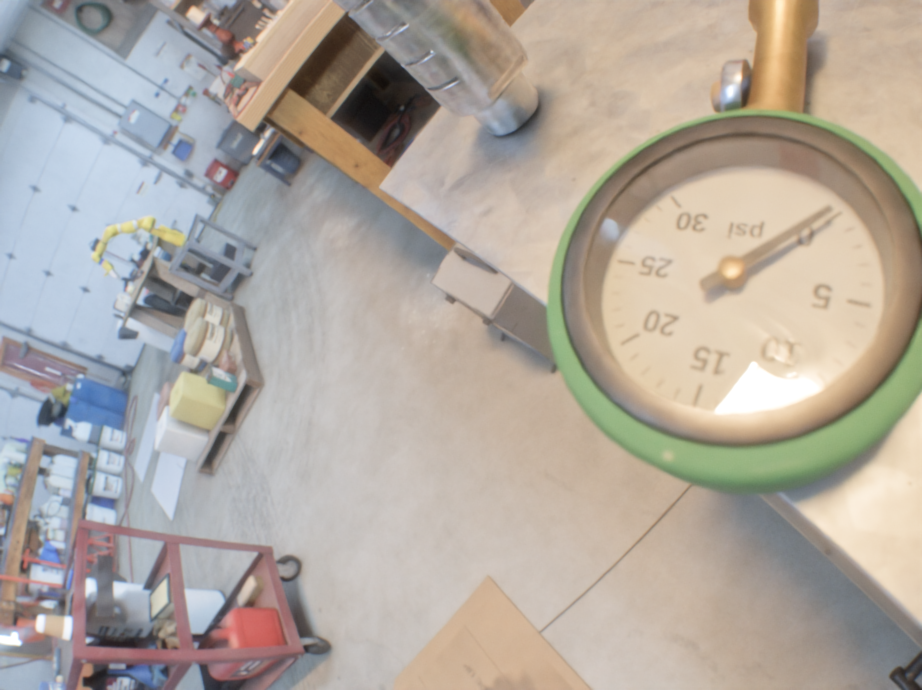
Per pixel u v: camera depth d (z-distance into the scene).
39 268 4.391
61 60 3.353
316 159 3.092
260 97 0.678
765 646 0.599
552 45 0.133
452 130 0.152
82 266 4.757
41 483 5.793
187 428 2.187
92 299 5.057
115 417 5.147
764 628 0.614
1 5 2.311
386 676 1.101
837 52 0.065
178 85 4.348
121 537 3.665
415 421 1.397
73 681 0.698
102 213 4.590
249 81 0.917
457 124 0.152
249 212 3.897
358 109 1.809
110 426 5.019
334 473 1.578
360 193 2.296
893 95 0.055
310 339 2.056
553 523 0.982
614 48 0.112
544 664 0.850
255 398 2.247
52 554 3.130
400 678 1.065
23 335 4.593
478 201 0.126
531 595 0.944
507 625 0.945
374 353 1.669
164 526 2.738
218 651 0.957
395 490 1.347
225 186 5.150
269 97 0.686
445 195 0.139
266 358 2.338
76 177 4.158
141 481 3.581
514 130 0.127
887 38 0.057
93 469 4.193
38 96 3.344
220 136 5.008
